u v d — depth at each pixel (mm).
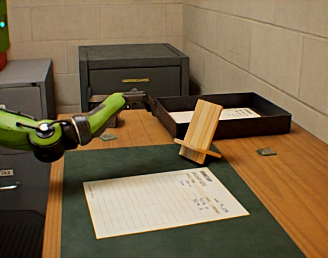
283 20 1332
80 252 661
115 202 814
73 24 2503
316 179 916
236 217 766
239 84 1761
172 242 692
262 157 1031
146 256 655
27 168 2092
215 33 2021
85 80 2104
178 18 2623
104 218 758
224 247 678
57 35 2505
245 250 670
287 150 1074
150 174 932
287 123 1184
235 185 886
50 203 810
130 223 744
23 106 1986
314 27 1152
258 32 1532
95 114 863
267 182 904
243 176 931
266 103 1324
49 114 2156
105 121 860
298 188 877
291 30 1286
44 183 2138
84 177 916
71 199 823
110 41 2584
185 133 1112
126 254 659
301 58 1240
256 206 803
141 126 1240
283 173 946
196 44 2364
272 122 1170
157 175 928
